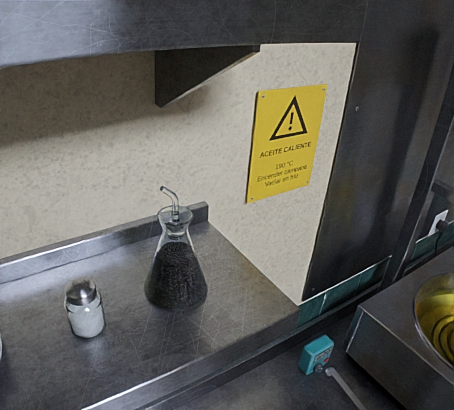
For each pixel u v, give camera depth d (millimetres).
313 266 941
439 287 1077
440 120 872
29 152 458
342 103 731
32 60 197
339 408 919
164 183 595
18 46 190
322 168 791
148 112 523
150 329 456
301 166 737
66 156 488
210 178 641
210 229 632
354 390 964
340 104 729
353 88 714
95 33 209
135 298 496
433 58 816
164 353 429
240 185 686
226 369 937
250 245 782
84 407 364
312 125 700
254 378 986
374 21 660
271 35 274
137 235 585
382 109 796
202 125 582
